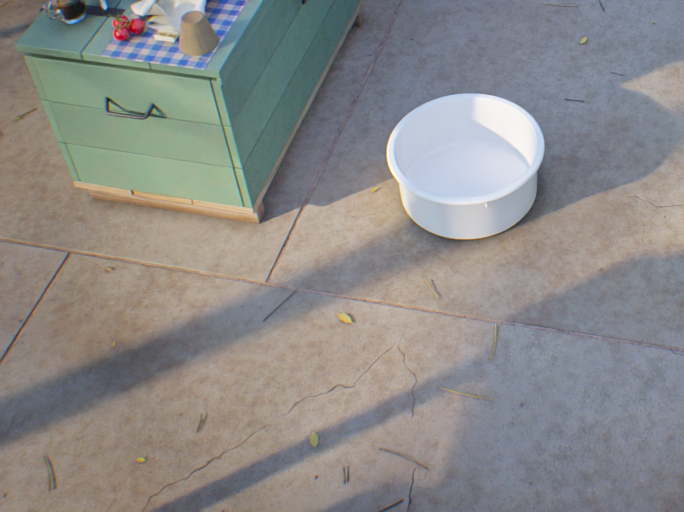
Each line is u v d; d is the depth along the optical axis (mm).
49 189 3157
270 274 2938
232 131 2795
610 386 2682
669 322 2812
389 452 2563
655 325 2806
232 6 2821
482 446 2572
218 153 2856
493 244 2998
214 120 2779
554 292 2883
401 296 2879
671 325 2805
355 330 2805
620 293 2878
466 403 2653
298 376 2710
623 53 3544
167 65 2669
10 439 2591
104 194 3111
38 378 2710
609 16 3675
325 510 2462
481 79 3465
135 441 2587
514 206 2988
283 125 3105
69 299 2881
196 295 2887
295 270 2943
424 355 2750
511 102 3144
